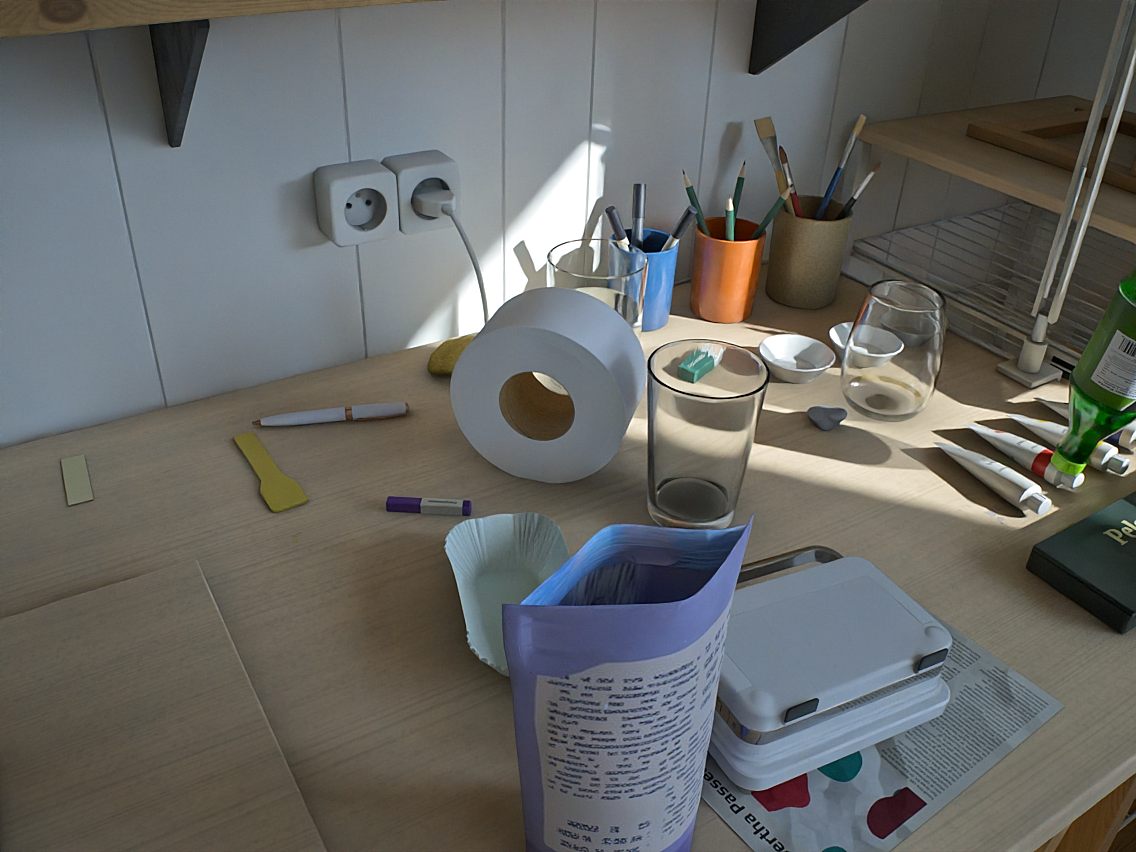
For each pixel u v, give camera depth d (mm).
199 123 789
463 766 556
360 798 535
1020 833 526
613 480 800
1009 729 588
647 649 391
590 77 964
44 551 701
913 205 1330
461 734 576
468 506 749
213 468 796
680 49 1004
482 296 876
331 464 806
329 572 694
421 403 893
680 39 998
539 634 390
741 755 534
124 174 777
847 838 522
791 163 1168
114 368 850
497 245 1003
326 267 913
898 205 1314
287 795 515
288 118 826
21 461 795
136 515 740
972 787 552
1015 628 665
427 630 648
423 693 602
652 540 428
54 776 518
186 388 896
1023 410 917
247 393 898
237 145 814
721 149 1099
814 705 523
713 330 1037
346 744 566
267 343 918
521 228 1008
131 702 564
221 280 864
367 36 828
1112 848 1339
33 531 719
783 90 1105
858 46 1133
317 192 864
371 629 647
